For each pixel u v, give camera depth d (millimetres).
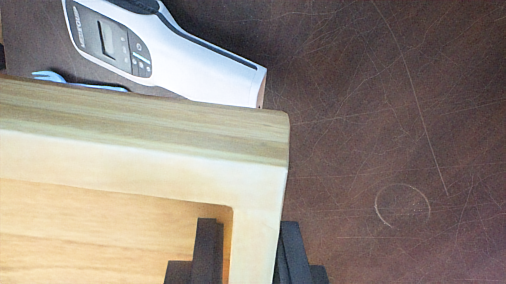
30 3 547
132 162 89
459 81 359
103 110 108
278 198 91
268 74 441
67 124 95
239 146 96
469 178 404
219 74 400
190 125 105
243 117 117
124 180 91
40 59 603
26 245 148
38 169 91
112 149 88
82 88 124
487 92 354
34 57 606
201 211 139
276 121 117
